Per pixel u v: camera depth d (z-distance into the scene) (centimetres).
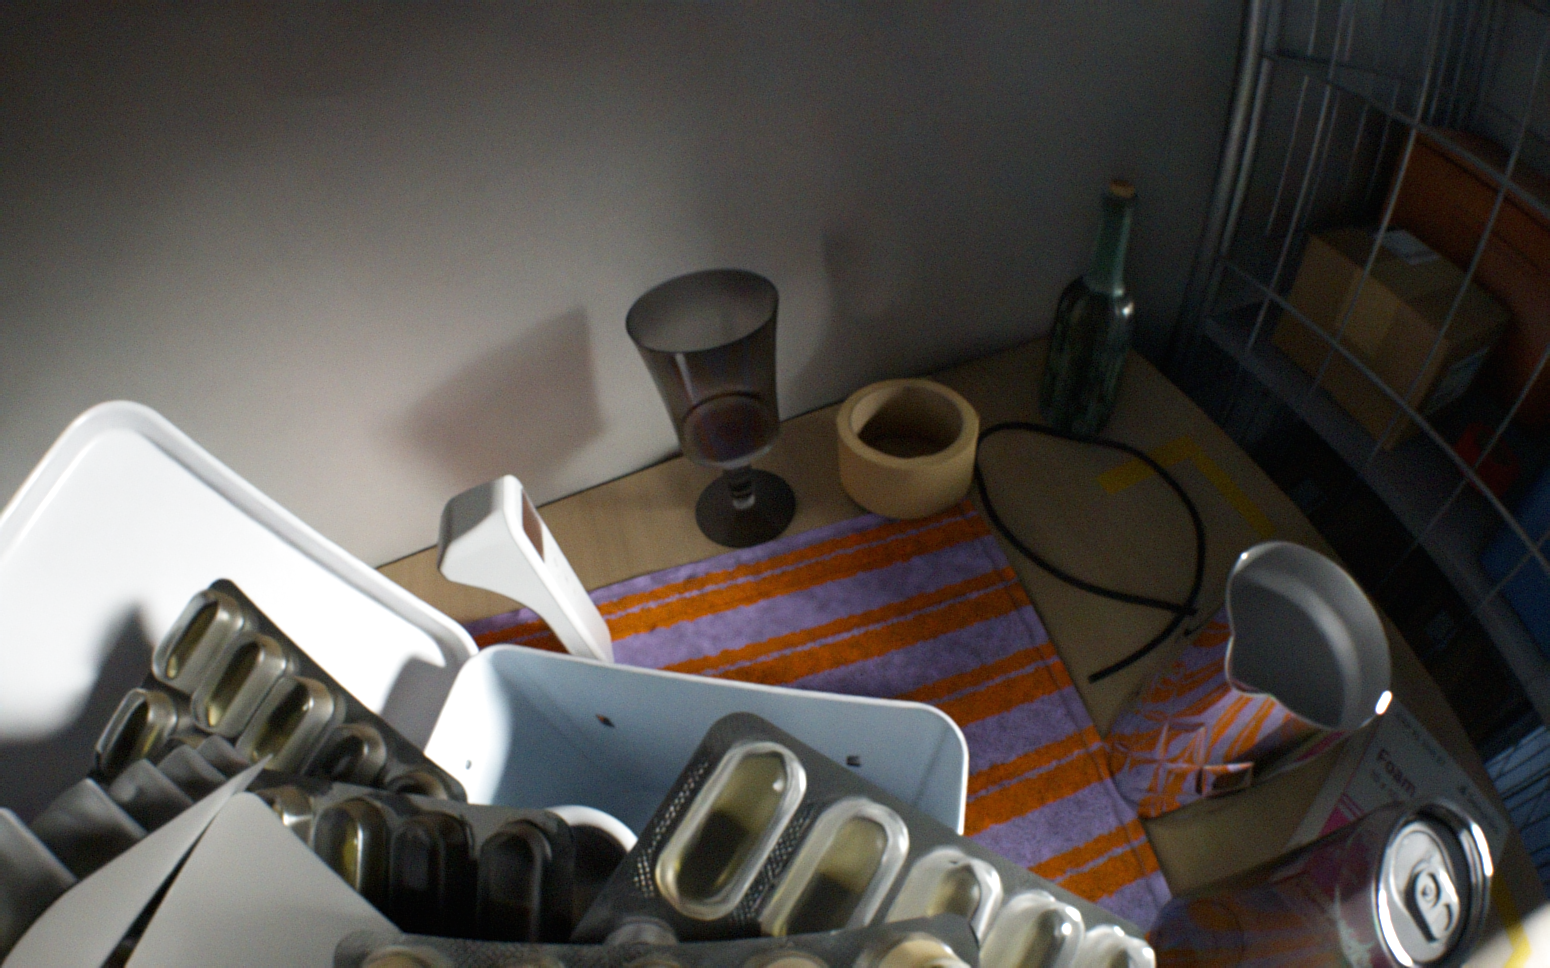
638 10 27.5
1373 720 23.4
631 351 43.6
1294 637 22.5
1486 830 15.6
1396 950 8.3
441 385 40.8
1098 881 25.6
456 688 19.6
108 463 15.5
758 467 48.4
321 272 32.3
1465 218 30.0
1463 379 30.4
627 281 39.6
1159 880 24.6
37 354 26.7
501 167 31.8
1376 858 10.2
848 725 18.9
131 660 14.8
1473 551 27.0
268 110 24.6
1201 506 38.3
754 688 17.9
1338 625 19.9
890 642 36.8
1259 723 17.9
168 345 31.0
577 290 39.0
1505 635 22.7
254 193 27.4
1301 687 22.1
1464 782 18.0
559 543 47.2
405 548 50.1
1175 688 22.9
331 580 20.6
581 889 14.8
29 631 12.3
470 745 20.6
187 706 11.9
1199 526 36.8
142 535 16.0
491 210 33.5
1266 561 21.8
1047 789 29.3
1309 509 72.7
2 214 20.0
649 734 24.3
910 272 45.2
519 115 30.0
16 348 25.5
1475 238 30.2
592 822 12.4
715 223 38.4
